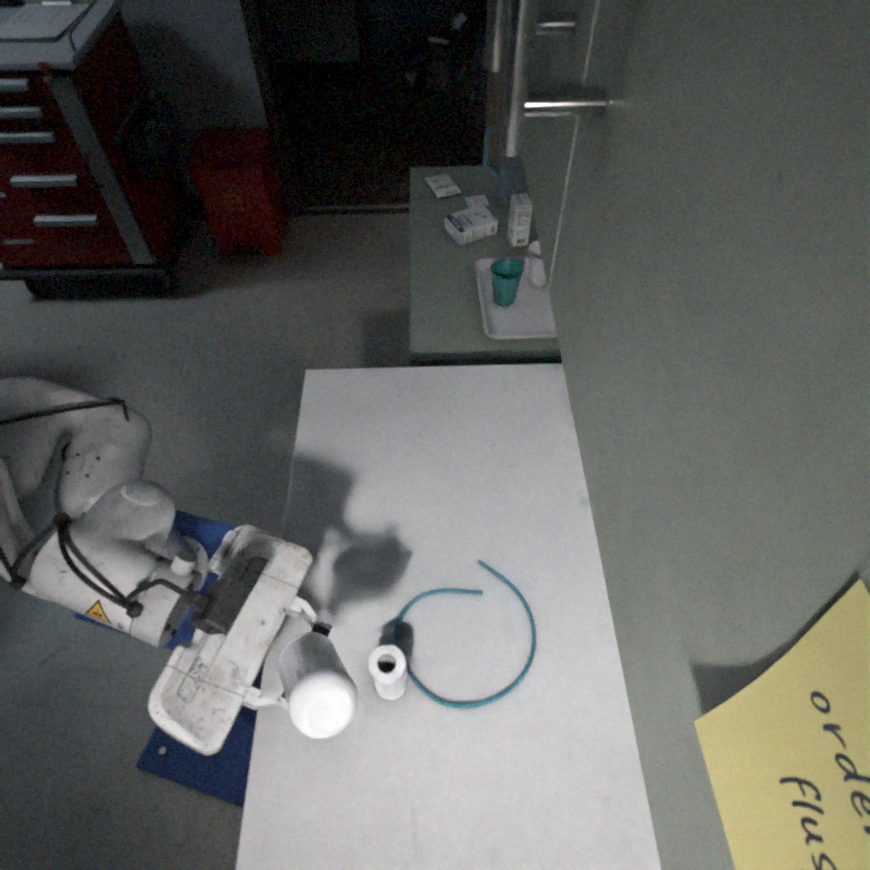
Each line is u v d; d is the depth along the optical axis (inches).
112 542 22.91
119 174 85.43
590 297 11.66
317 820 27.39
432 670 31.17
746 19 5.80
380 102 141.22
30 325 98.83
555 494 37.18
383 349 94.66
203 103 99.71
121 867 56.22
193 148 97.95
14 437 29.30
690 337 7.21
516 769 28.48
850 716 4.51
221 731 21.26
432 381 42.68
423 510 36.64
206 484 80.56
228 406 88.33
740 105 5.95
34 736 62.84
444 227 60.33
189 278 105.22
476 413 40.95
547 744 29.09
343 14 137.45
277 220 106.94
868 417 4.30
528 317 52.41
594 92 10.35
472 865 26.35
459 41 138.25
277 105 101.21
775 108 5.35
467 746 29.08
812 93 4.84
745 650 6.09
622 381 9.82
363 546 35.30
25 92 75.96
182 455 83.35
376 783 28.22
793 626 5.26
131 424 33.20
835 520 4.68
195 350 95.05
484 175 65.67
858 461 4.41
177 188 104.49
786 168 5.21
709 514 6.82
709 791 6.98
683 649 7.63
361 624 32.61
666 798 8.32
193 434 85.44
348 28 139.65
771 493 5.56
